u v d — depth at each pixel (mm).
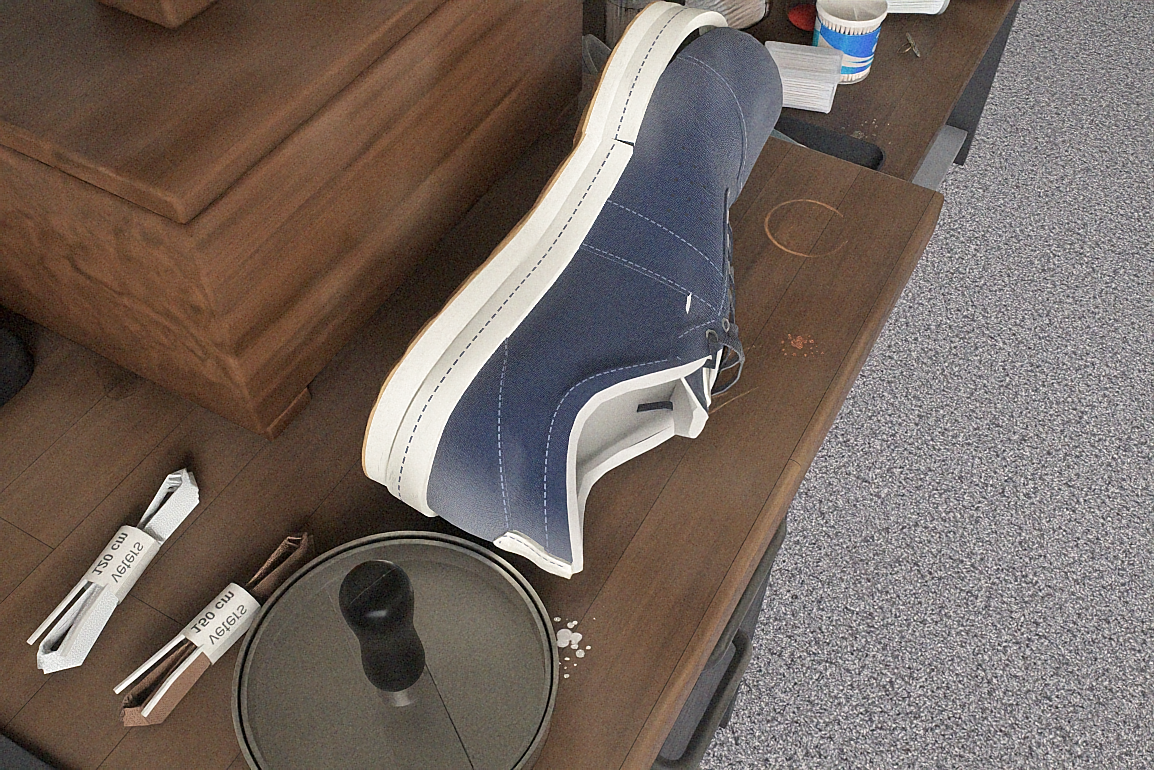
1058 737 1210
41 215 462
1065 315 1607
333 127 463
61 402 534
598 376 454
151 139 419
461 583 463
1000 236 1712
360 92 470
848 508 1398
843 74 1218
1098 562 1348
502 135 600
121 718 423
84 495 500
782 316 569
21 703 438
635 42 532
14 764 418
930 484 1421
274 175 441
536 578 473
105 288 480
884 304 575
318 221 480
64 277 494
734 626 554
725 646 548
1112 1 2125
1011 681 1251
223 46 457
